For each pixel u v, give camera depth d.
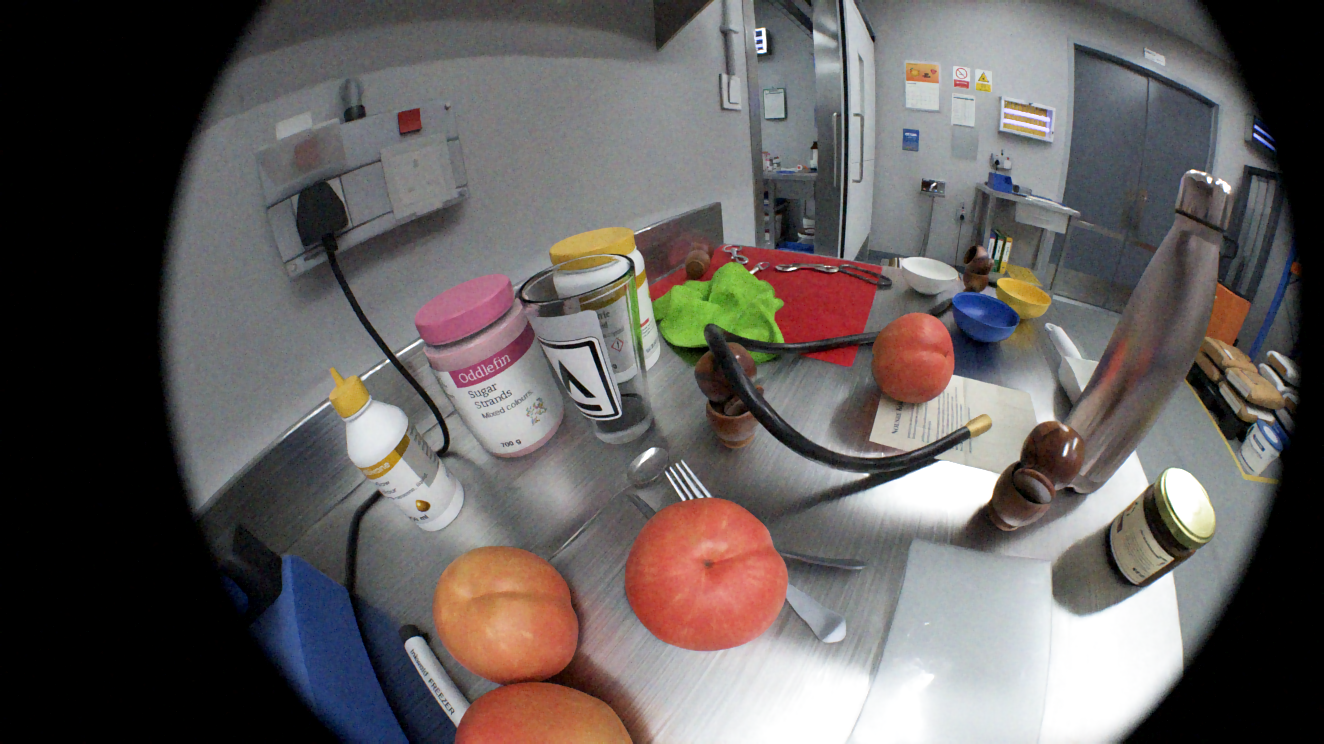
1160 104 0.804
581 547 0.182
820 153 1.800
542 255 0.394
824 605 0.145
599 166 0.436
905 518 0.187
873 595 0.145
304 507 0.116
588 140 0.405
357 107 0.127
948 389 0.292
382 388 0.215
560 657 0.093
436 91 0.204
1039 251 2.085
